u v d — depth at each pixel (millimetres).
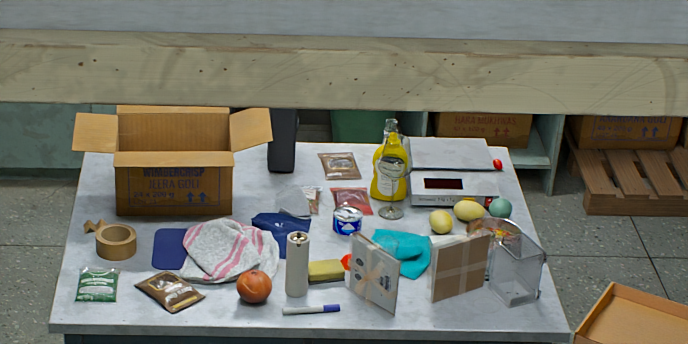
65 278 3136
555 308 3090
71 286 3109
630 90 1164
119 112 3462
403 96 1165
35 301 4463
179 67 1148
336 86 1159
